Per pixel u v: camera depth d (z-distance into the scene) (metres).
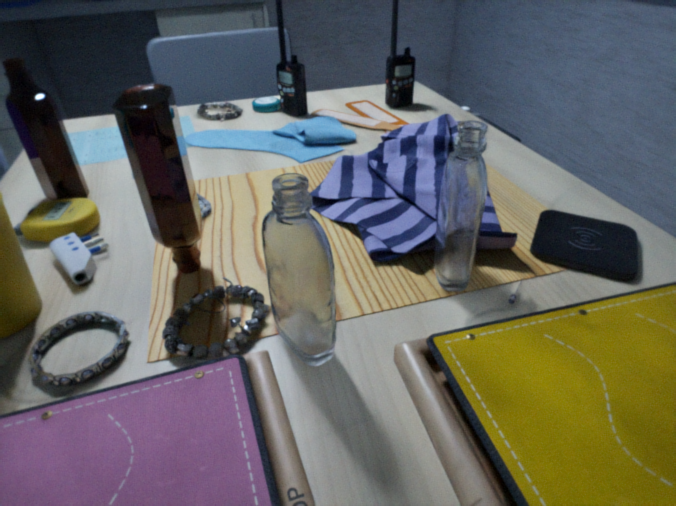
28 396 0.298
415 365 0.286
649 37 1.577
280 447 0.243
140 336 0.341
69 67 2.322
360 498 0.239
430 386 0.273
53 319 0.359
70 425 0.245
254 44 1.264
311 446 0.264
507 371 0.268
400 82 0.744
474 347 0.284
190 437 0.237
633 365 0.268
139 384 0.267
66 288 0.391
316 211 0.484
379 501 0.237
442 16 2.716
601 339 0.286
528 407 0.247
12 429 0.243
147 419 0.247
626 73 1.695
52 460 0.228
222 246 0.436
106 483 0.218
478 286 0.377
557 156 2.136
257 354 0.297
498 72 2.445
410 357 0.292
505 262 0.404
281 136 0.667
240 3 1.880
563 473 0.216
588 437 0.231
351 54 2.694
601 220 0.444
